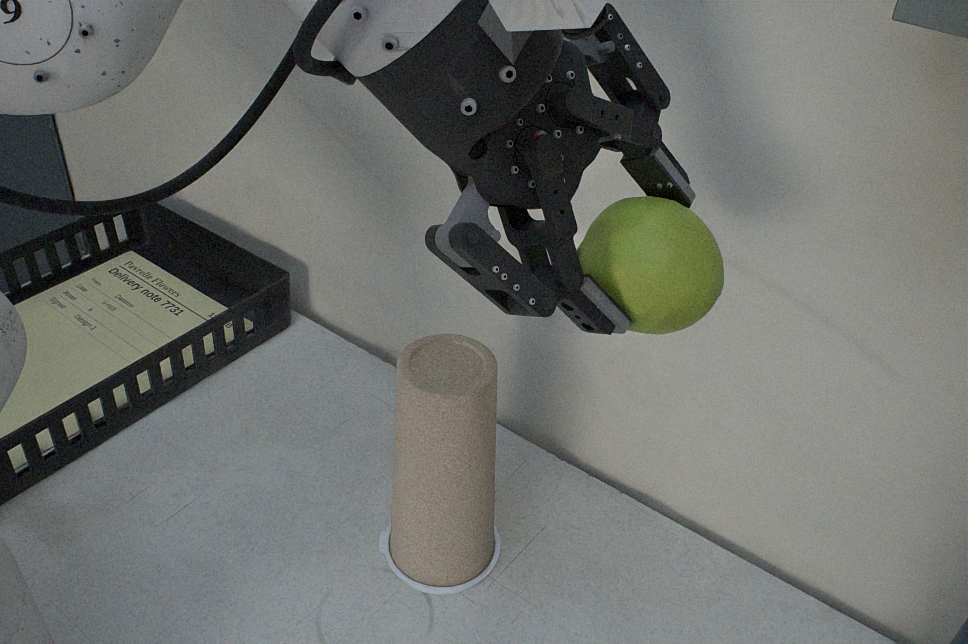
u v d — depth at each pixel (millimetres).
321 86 735
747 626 622
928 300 498
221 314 789
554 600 633
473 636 605
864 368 544
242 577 635
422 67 305
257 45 762
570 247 365
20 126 1032
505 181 343
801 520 634
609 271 391
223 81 817
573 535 683
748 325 584
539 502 709
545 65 318
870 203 493
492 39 304
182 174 363
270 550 656
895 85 455
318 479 717
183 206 972
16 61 234
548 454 755
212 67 818
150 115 926
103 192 1080
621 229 392
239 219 912
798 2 465
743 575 659
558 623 617
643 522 697
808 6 463
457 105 315
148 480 706
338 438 757
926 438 540
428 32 296
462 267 352
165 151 941
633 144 399
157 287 906
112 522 669
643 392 672
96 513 675
